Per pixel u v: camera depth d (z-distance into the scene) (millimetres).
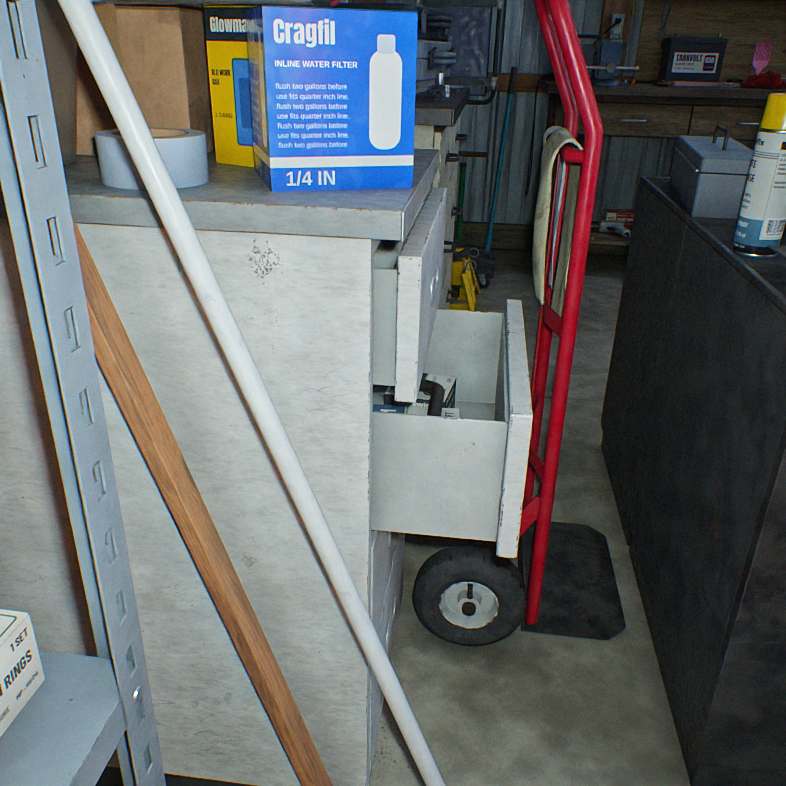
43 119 370
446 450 819
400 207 682
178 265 726
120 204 699
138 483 848
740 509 994
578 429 2214
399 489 849
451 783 1139
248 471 821
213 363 768
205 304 608
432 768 854
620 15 3573
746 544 965
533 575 1384
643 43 3640
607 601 1516
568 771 1163
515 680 1327
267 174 753
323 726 982
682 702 1181
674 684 1229
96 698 510
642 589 1526
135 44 870
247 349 634
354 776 1017
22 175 357
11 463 859
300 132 723
